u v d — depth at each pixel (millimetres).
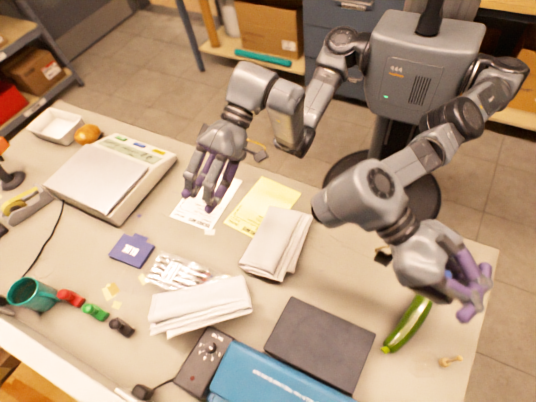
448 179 2076
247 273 956
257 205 1073
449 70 959
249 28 2455
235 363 725
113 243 1045
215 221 1054
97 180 1068
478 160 2133
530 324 1596
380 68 1051
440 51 923
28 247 1063
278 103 643
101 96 2800
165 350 862
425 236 469
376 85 1110
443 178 2083
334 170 1862
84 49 3155
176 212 1085
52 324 922
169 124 2547
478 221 1908
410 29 979
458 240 486
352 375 756
